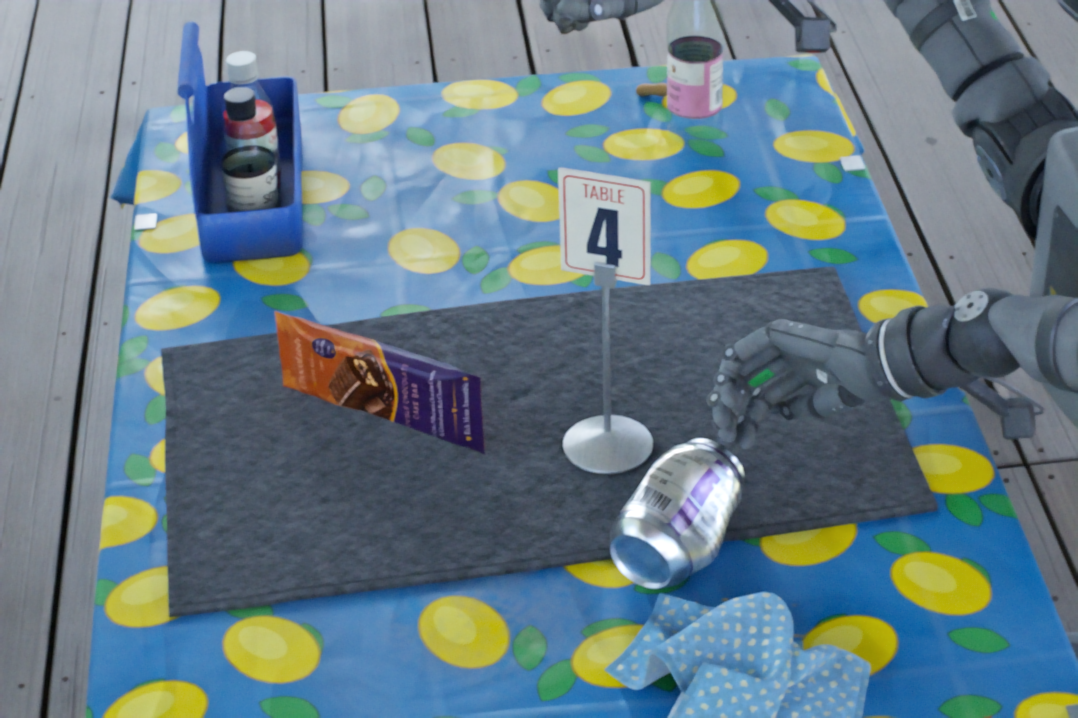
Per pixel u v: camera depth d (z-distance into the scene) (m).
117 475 1.645
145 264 1.889
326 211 1.950
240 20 3.872
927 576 1.522
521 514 1.586
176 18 3.889
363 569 1.541
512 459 1.642
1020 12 3.811
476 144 2.039
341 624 1.503
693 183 1.971
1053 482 2.729
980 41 1.755
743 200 1.944
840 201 1.938
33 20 3.924
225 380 1.737
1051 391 1.709
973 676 1.438
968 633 1.473
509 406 1.697
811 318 1.781
